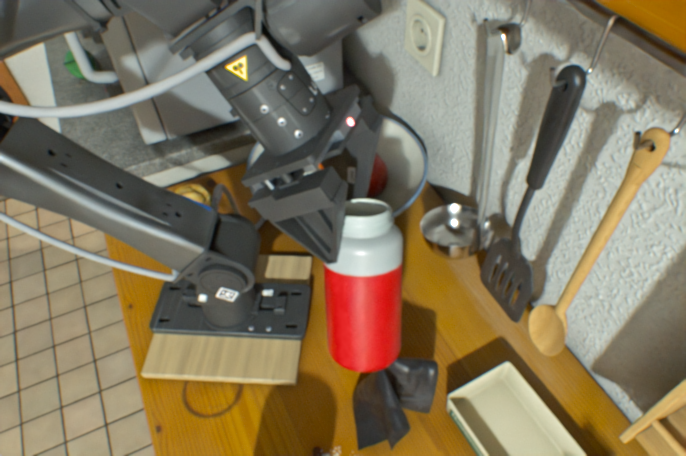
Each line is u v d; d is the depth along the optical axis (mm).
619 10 176
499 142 609
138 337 640
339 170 466
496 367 569
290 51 366
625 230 479
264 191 397
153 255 511
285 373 594
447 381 594
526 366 604
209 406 581
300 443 553
